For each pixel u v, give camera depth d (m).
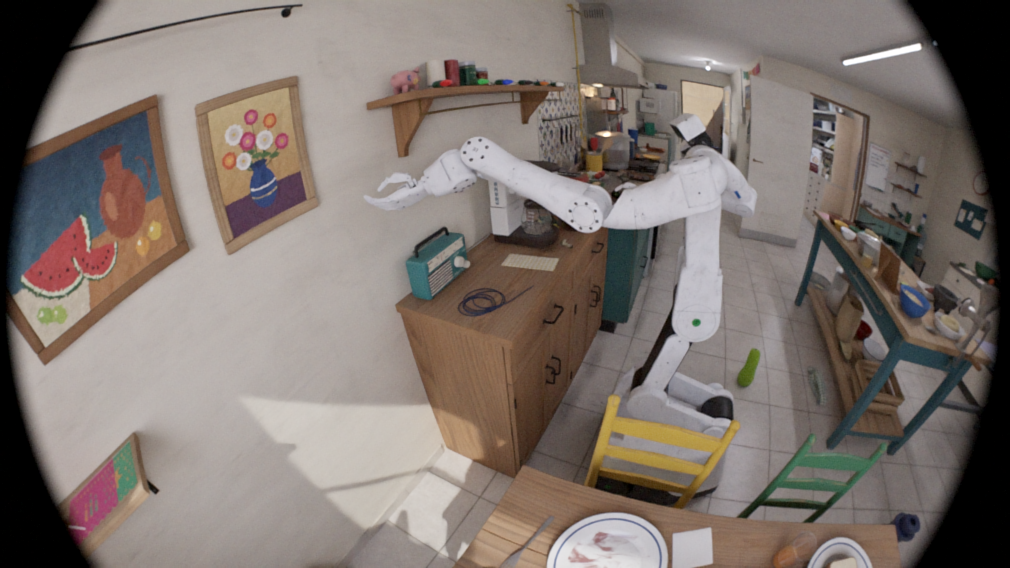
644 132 5.167
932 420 0.691
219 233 0.542
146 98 0.259
